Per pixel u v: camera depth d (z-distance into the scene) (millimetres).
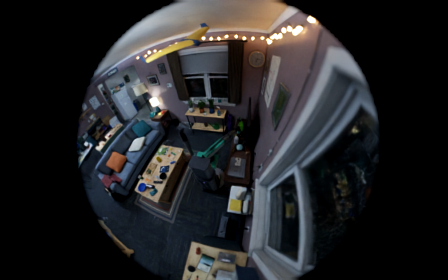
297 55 414
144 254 894
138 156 1827
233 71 1658
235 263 639
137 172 1803
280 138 672
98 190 1453
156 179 1494
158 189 1385
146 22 360
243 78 1811
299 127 412
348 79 173
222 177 1983
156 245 1079
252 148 2125
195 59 1641
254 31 1103
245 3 336
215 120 2816
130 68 3028
